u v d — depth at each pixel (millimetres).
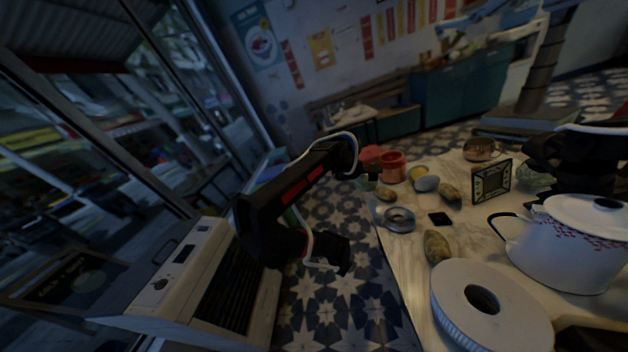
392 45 2095
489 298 317
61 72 1822
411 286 401
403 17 1937
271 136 2688
